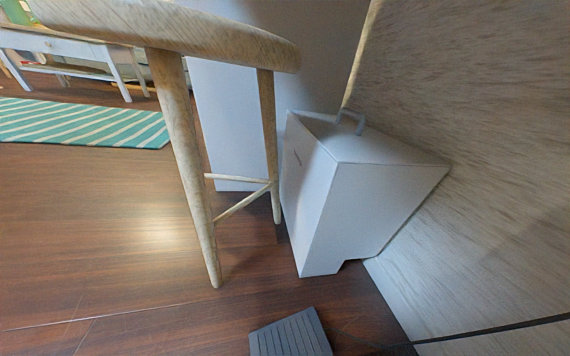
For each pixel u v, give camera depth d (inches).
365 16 17.94
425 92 13.20
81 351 11.95
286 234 22.93
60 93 65.70
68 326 12.89
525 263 8.77
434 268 13.00
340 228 13.29
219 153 24.56
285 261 19.55
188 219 22.85
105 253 17.68
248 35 6.35
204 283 16.47
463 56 10.90
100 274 16.02
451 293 12.00
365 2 17.28
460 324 11.59
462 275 11.33
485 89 9.95
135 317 13.76
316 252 15.14
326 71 20.41
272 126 14.45
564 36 7.49
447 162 11.08
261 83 12.30
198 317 14.25
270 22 16.94
